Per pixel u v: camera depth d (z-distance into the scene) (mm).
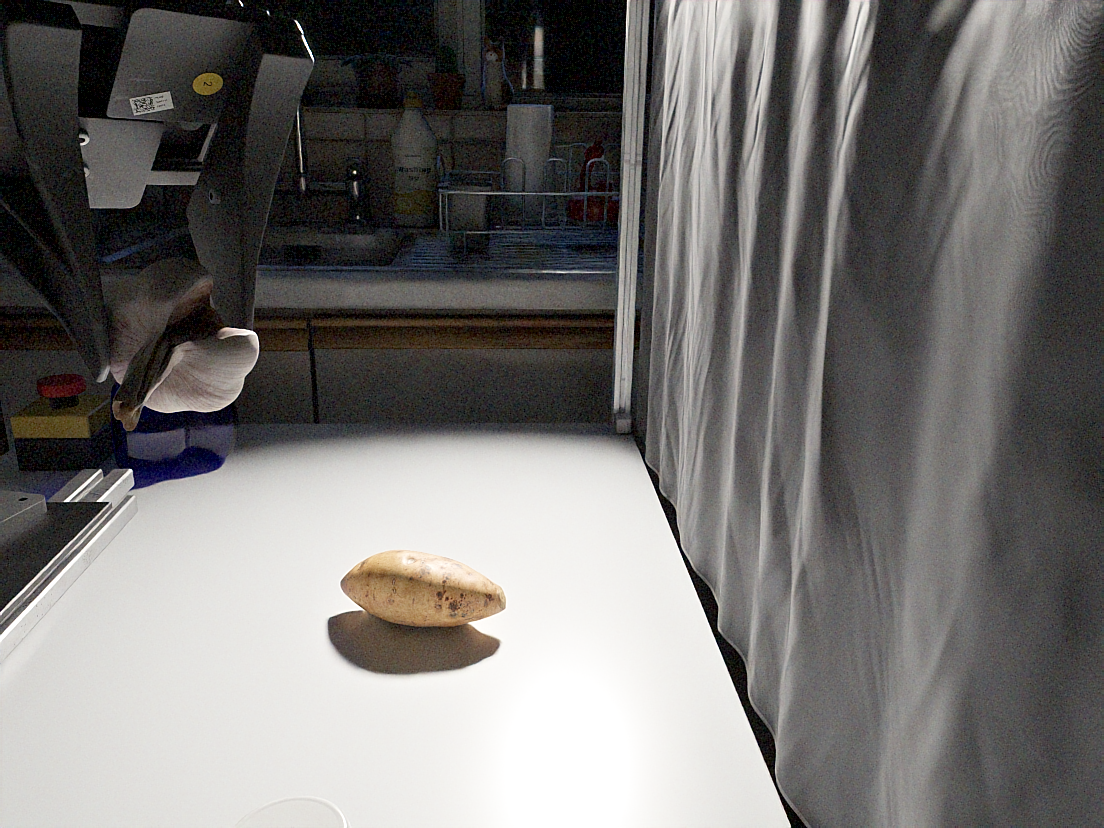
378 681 561
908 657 338
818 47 430
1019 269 258
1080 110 233
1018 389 258
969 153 298
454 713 533
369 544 733
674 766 493
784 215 497
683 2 755
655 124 871
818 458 420
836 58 414
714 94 630
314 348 1199
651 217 896
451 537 747
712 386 647
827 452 412
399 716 529
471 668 575
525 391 1239
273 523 767
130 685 555
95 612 633
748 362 552
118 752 499
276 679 562
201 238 383
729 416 616
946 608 303
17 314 1182
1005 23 274
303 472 873
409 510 795
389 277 1173
